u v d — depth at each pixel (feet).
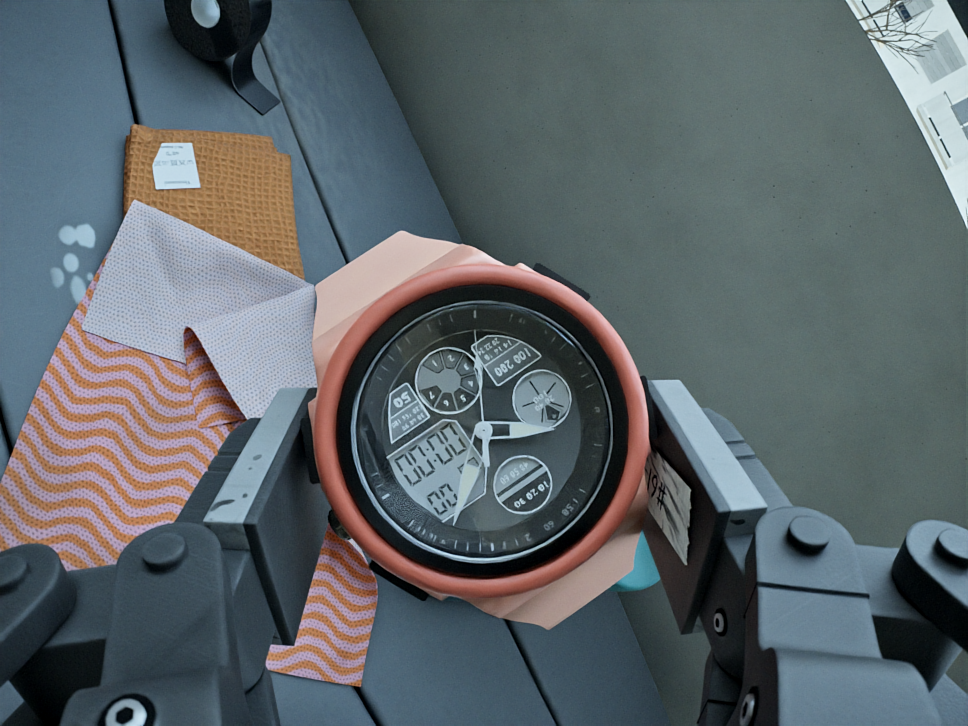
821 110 1.060
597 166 1.486
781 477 1.352
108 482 0.834
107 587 0.178
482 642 1.212
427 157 1.883
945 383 1.017
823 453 1.261
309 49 1.462
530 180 1.640
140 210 0.945
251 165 1.190
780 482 1.357
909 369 1.071
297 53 1.427
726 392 1.408
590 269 1.589
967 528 1.030
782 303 1.253
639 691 1.481
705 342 1.415
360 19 1.918
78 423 0.827
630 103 1.369
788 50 1.063
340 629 1.014
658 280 1.460
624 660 1.482
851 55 0.973
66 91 0.956
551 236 1.646
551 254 1.663
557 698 1.289
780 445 1.337
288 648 0.936
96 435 0.843
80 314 0.877
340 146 1.421
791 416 1.301
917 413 1.076
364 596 1.059
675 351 1.479
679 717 1.757
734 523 0.203
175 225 0.984
